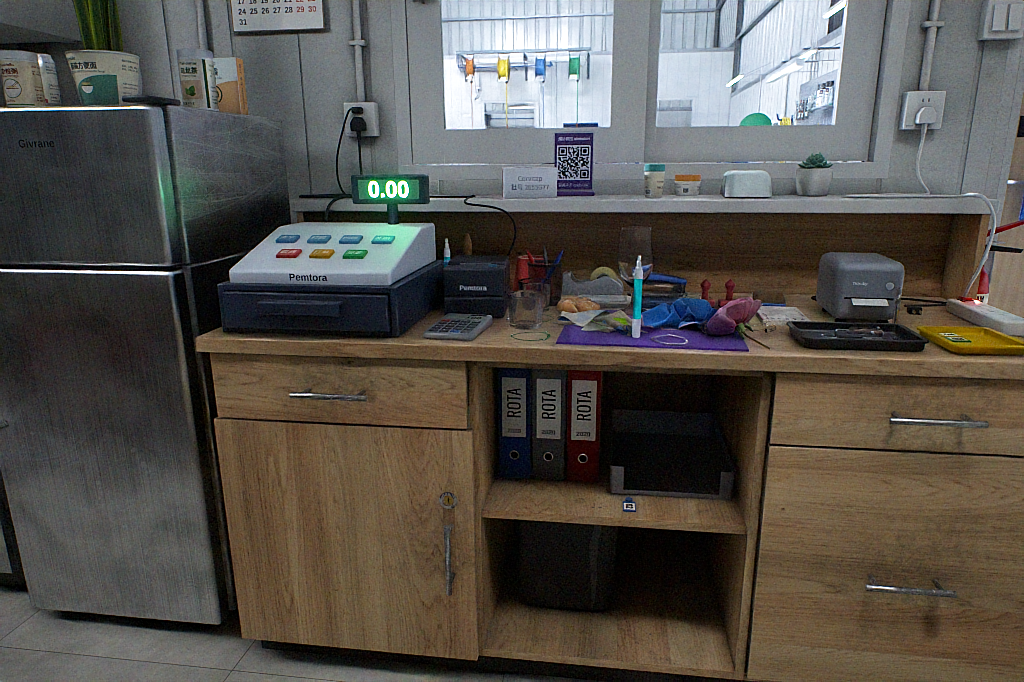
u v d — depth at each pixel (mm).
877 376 1168
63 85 1969
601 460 1599
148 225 1359
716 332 1270
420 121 1857
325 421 1341
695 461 1581
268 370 1330
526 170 1639
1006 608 1243
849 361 1159
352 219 1827
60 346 1460
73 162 1347
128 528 1559
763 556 1284
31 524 1596
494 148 1848
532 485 1476
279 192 1814
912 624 1277
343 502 1383
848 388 1181
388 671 1508
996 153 1677
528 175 1643
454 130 1850
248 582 1468
